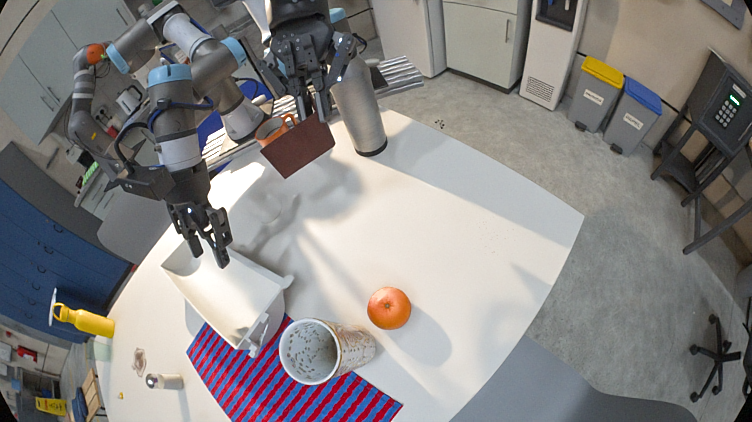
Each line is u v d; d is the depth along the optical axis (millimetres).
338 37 224
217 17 1396
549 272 301
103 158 720
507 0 973
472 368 263
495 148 1341
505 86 1494
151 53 277
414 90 1815
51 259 751
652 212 833
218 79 308
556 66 1119
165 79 190
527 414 369
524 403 388
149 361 340
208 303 362
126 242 766
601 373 579
